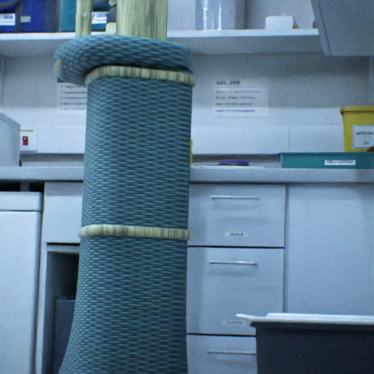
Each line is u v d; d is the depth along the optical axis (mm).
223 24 3756
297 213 3250
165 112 2907
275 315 2574
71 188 3386
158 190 2878
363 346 2511
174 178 2899
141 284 2837
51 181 3420
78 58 2883
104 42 2847
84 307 2846
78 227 3366
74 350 2872
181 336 2871
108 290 2812
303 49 3855
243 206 3281
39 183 3482
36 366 3358
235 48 3872
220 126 3889
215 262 3239
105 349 2792
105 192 2844
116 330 2803
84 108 4033
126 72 2876
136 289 2831
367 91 3854
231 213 3285
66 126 3994
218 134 3886
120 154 2857
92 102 2932
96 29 3817
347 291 3196
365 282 3190
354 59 3876
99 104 2886
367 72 3862
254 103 3919
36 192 3406
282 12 3944
